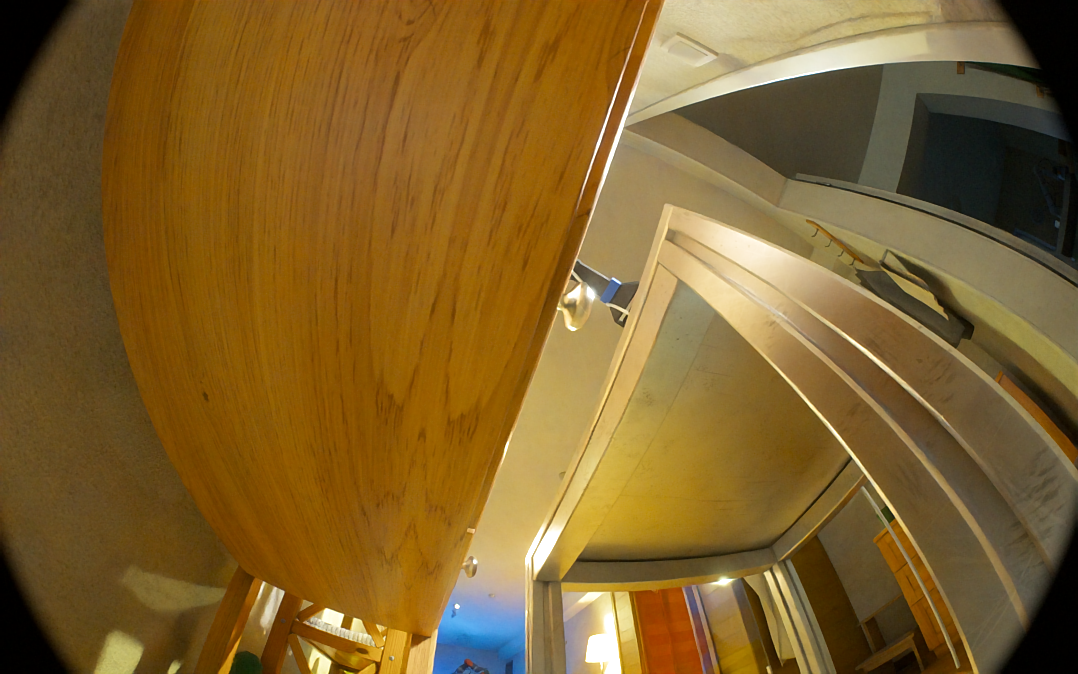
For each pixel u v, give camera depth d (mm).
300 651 410
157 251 133
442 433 195
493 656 6548
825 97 1471
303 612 499
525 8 97
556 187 134
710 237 160
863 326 67
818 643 268
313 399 185
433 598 329
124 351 200
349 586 335
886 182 1453
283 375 177
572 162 129
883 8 94
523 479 3037
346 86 109
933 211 568
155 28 59
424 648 418
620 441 255
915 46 98
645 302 243
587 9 97
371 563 289
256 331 163
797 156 1718
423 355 170
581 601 4084
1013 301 266
